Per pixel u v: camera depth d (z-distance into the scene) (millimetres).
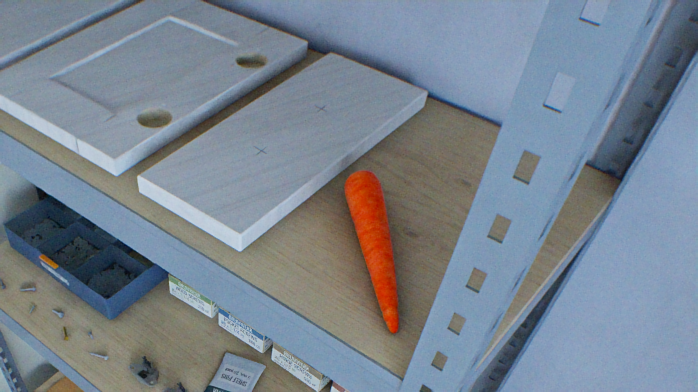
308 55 731
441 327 396
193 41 729
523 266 340
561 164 279
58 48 720
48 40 744
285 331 525
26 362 1587
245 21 745
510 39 588
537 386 838
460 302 372
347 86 655
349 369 496
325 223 560
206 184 566
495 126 642
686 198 566
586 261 678
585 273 688
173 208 568
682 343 656
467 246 344
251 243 547
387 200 576
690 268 603
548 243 540
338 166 589
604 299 691
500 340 495
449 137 632
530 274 519
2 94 665
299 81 663
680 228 586
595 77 246
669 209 583
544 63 257
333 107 633
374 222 518
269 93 650
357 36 699
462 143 625
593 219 557
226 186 563
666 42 495
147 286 1098
